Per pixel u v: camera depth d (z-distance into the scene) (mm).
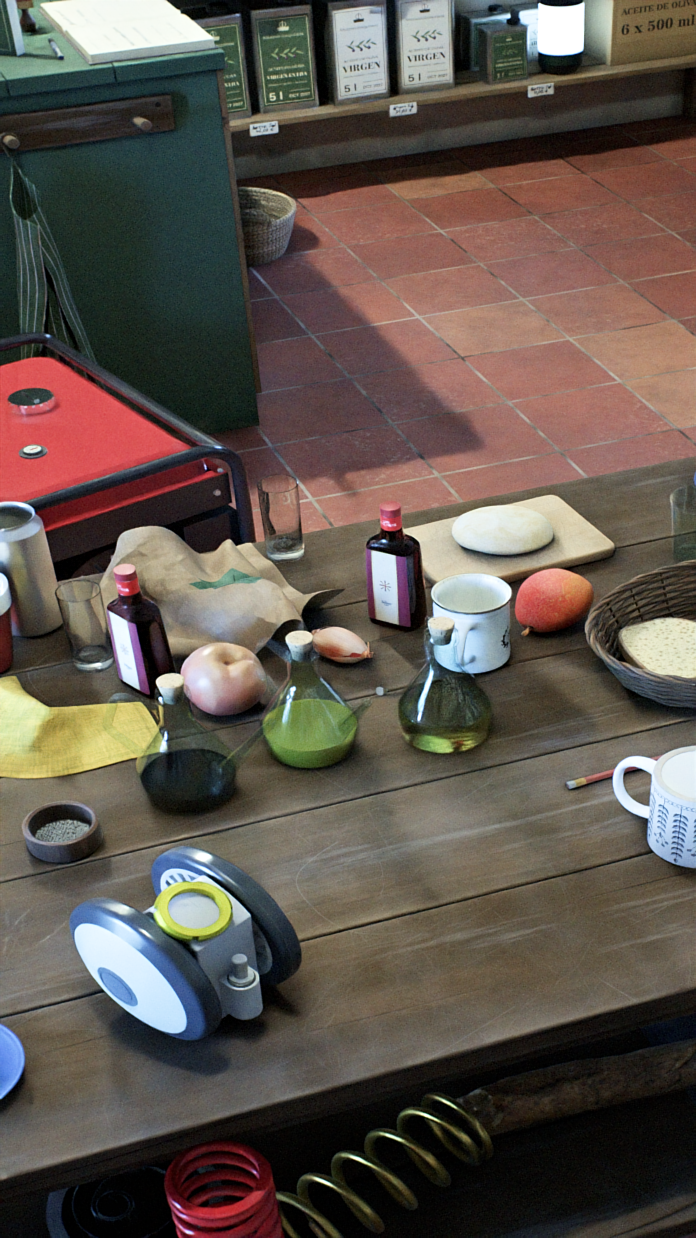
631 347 3885
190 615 1800
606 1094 1620
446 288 4186
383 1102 1652
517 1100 1606
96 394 2952
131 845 1551
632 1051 1693
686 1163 1582
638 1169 1579
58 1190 1405
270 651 1790
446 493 3383
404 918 1463
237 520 2901
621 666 1643
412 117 4892
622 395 3696
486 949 1430
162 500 2780
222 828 1567
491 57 4550
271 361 3891
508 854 1524
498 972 1408
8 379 3011
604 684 1724
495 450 3518
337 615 1840
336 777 1619
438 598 1720
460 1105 1552
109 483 2668
